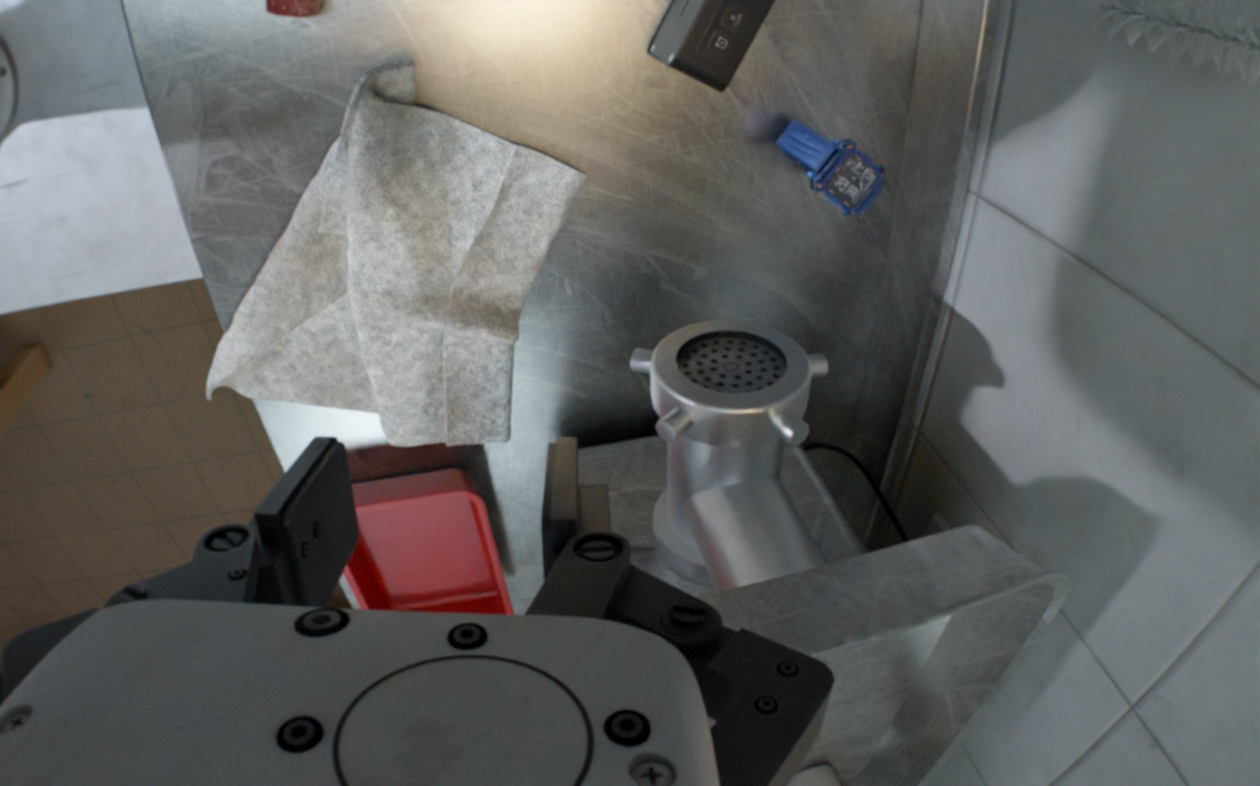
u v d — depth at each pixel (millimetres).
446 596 746
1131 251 360
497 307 542
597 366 616
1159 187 329
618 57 460
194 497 1628
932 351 601
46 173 472
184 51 373
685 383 410
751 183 546
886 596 310
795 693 98
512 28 429
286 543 125
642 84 476
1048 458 465
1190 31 251
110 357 1338
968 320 541
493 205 491
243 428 1550
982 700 399
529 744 69
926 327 581
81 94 448
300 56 400
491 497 678
